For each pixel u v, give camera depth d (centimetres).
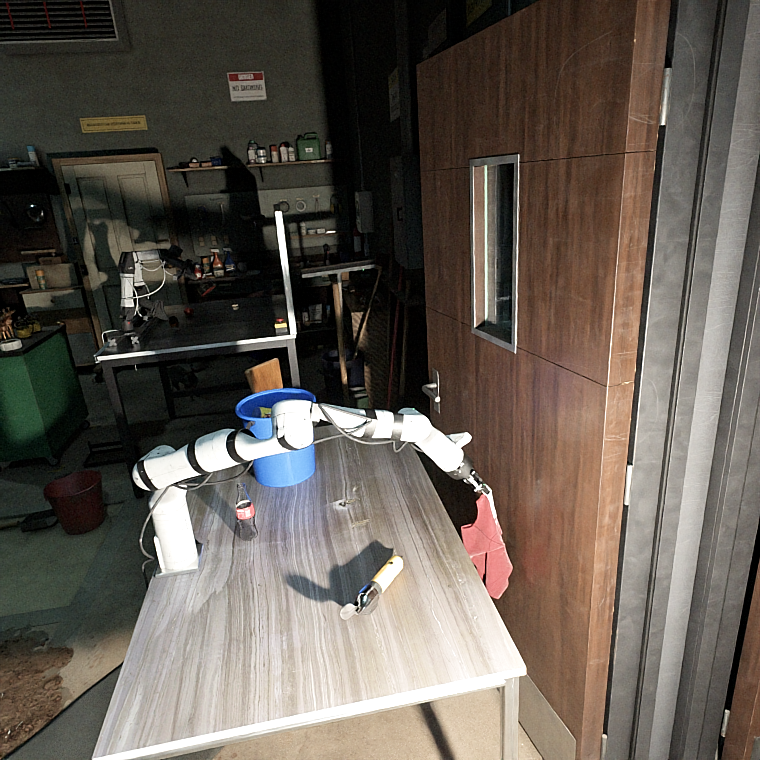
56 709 200.3
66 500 296.4
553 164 117.5
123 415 317.3
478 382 167.4
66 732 190.9
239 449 126.5
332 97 574.9
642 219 104.2
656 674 143.9
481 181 150.3
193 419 446.5
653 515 128.6
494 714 187.2
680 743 157.3
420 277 319.4
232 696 111.0
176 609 135.2
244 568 148.0
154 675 117.2
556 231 120.4
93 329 566.8
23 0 479.2
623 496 125.2
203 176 579.7
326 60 563.1
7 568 283.8
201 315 386.3
